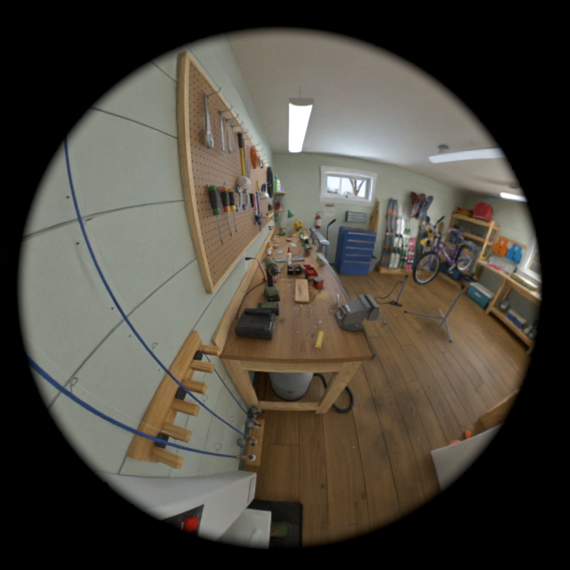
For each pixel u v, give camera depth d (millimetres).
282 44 270
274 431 920
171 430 217
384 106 679
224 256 629
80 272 123
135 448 138
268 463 711
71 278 110
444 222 2623
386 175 2364
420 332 1642
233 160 614
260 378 1337
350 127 1194
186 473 244
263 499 492
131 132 142
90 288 141
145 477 126
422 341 1511
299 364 597
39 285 65
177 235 354
